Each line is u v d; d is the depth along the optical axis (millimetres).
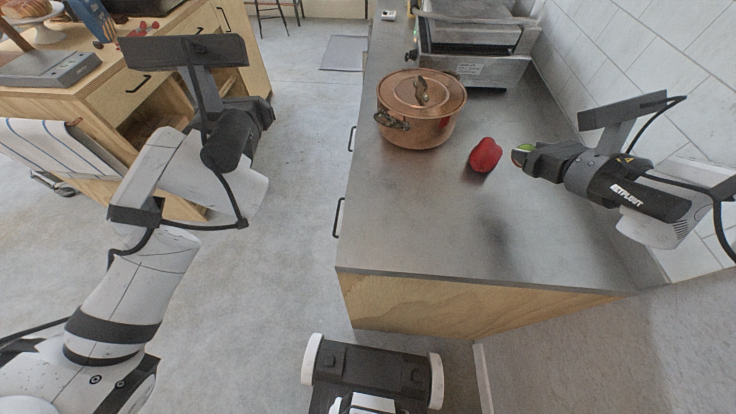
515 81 833
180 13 1307
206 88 302
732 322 367
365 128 771
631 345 502
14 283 1400
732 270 371
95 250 1511
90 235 1570
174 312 1308
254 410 1079
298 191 1765
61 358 242
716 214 283
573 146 480
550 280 499
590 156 412
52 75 875
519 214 588
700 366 398
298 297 1348
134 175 231
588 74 645
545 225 571
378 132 760
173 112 1483
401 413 563
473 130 764
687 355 415
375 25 1216
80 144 992
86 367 245
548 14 825
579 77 674
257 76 2127
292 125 2186
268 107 417
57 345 250
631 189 336
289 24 3432
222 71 1866
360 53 2933
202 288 1378
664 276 443
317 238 1552
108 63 1006
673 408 429
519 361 860
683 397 417
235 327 1265
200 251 1505
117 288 248
